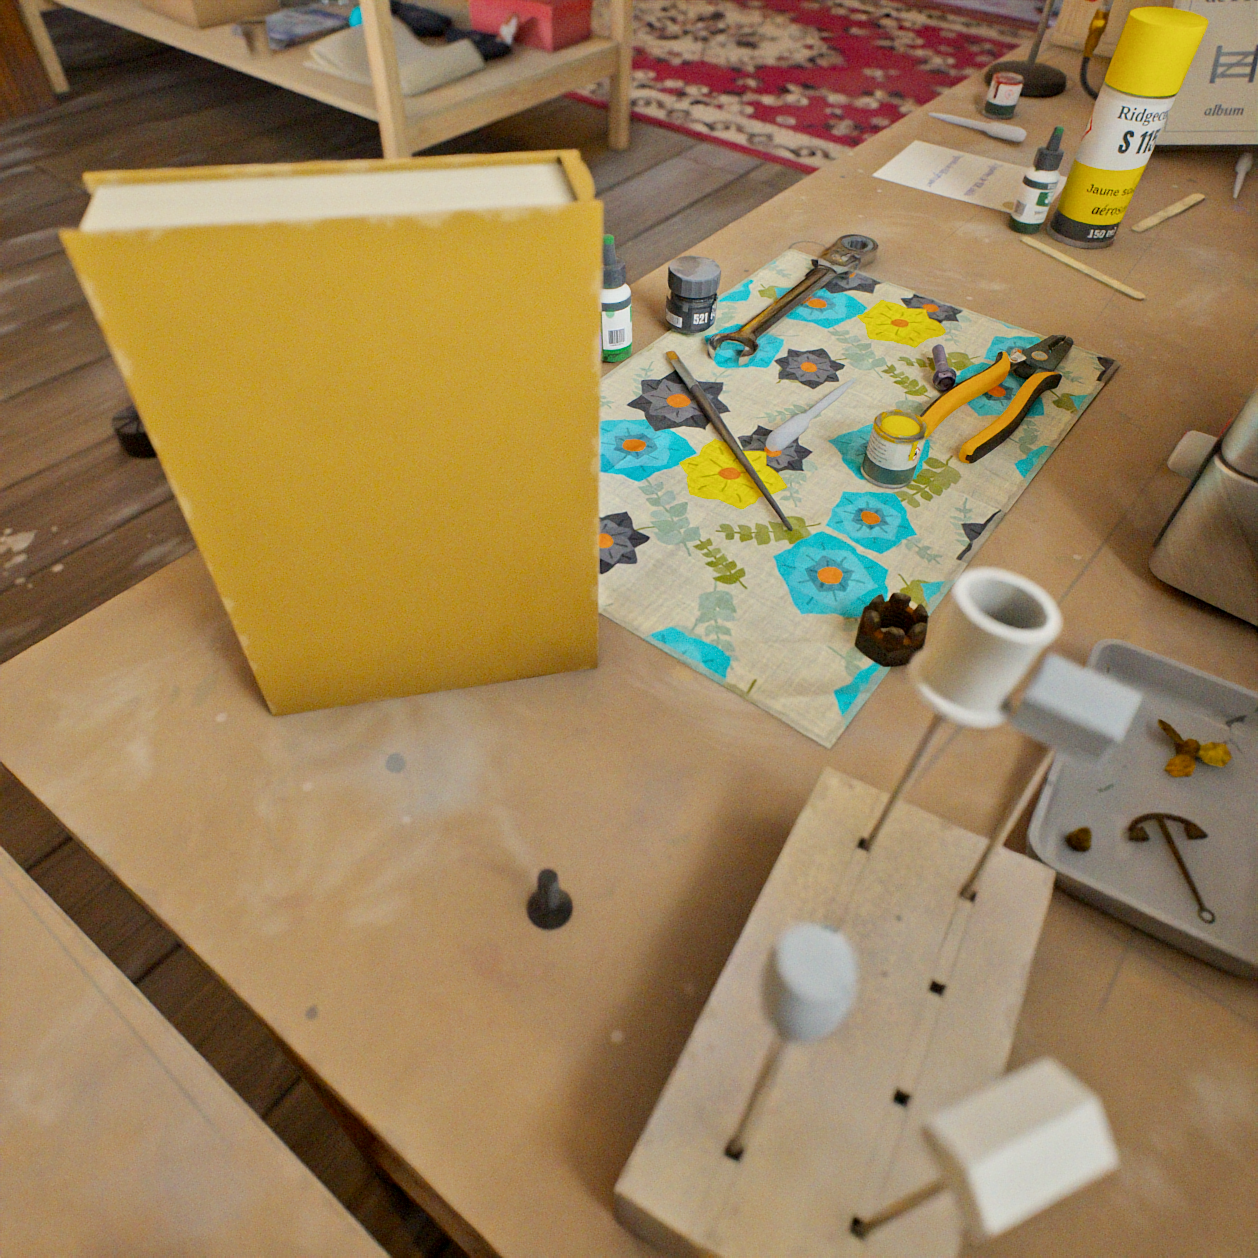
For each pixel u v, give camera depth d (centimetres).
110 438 182.1
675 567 46.2
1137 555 48.2
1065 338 63.1
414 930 33.1
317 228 24.9
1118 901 32.8
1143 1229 27.7
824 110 318.4
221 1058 104.7
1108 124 66.7
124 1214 27.1
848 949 16.7
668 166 282.8
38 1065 29.7
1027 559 47.7
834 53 361.6
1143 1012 32.0
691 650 42.5
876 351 60.8
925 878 30.6
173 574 44.9
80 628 42.3
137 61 329.0
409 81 230.4
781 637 43.3
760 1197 24.2
